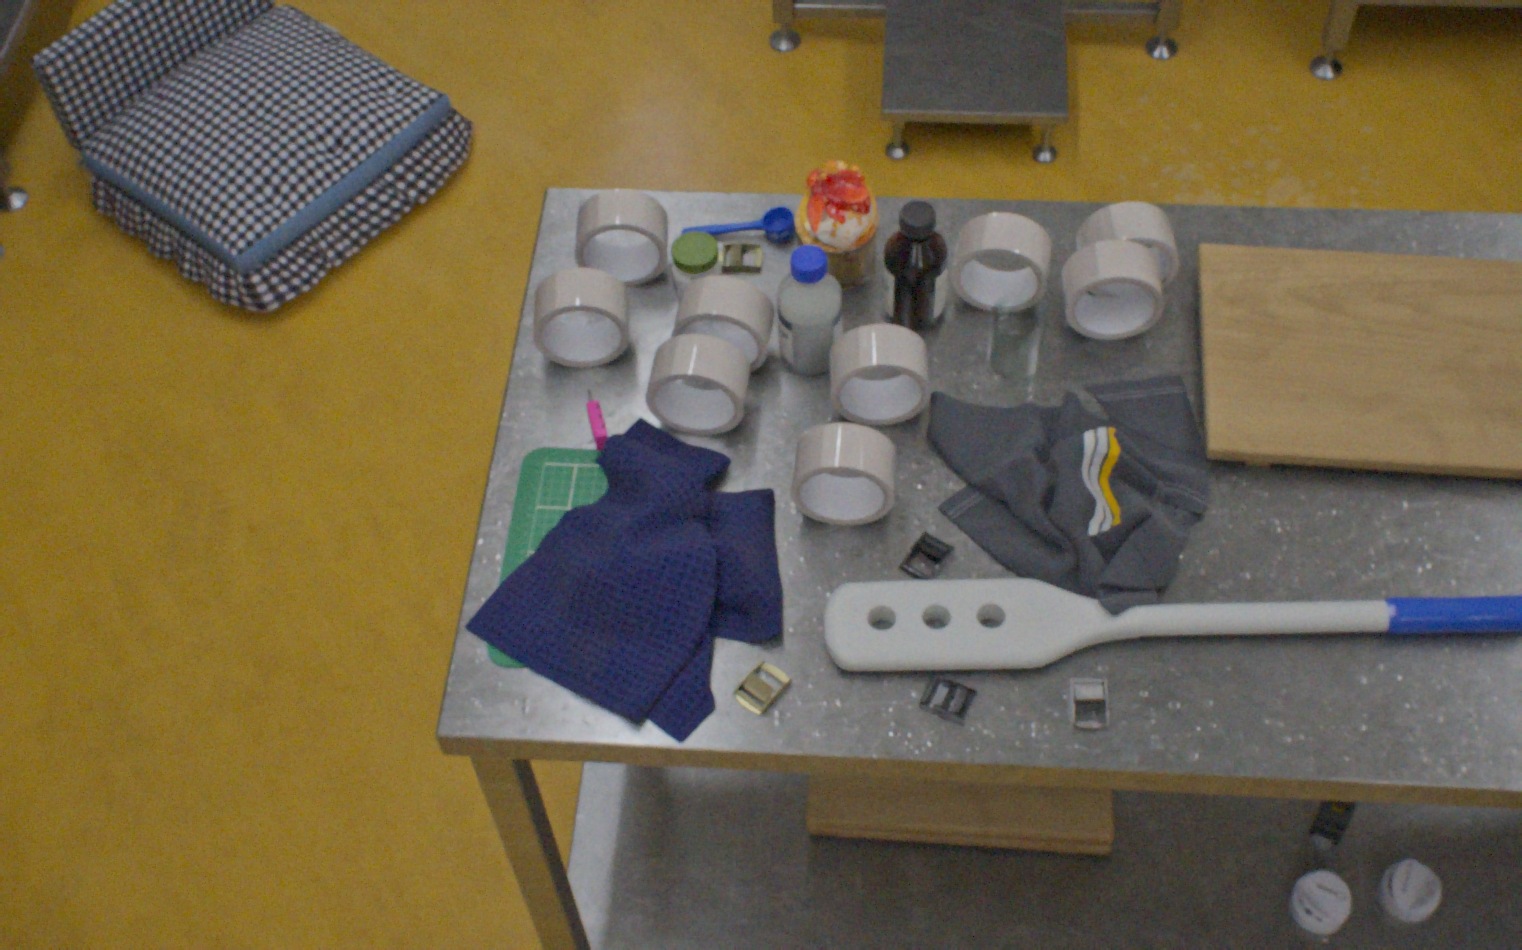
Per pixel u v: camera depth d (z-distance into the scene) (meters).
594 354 1.758
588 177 3.153
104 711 2.552
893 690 1.536
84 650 2.614
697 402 1.719
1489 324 1.713
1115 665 1.542
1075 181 3.102
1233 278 1.760
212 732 2.525
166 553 2.710
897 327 1.660
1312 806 2.141
